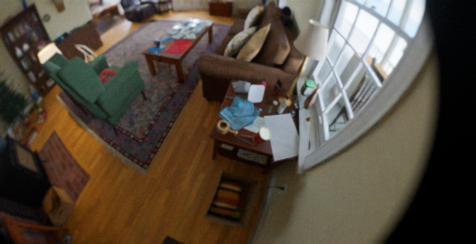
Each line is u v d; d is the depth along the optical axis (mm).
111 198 968
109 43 3386
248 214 742
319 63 867
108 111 1204
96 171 1155
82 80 881
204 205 963
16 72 1410
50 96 2074
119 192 1026
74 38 2476
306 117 796
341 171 293
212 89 1563
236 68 1194
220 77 1294
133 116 1676
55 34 2199
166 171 1206
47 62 802
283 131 793
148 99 1861
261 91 940
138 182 1118
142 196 1020
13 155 501
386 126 149
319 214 276
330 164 379
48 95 2104
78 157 1246
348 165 269
